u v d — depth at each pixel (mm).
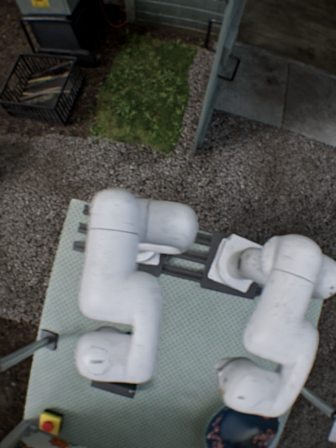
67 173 1947
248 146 1974
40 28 1731
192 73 2035
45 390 1033
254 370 480
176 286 1081
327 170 1961
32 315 1845
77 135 1977
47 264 1882
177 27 2017
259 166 1959
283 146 1977
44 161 1957
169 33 2077
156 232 584
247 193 1938
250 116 1994
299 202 1934
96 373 463
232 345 1058
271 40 2075
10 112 1935
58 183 1940
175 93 2015
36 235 1902
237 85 2021
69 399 1030
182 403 1032
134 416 1025
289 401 463
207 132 1982
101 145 1969
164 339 1060
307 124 1994
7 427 1749
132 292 479
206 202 1930
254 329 490
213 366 1049
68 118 1982
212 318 1069
